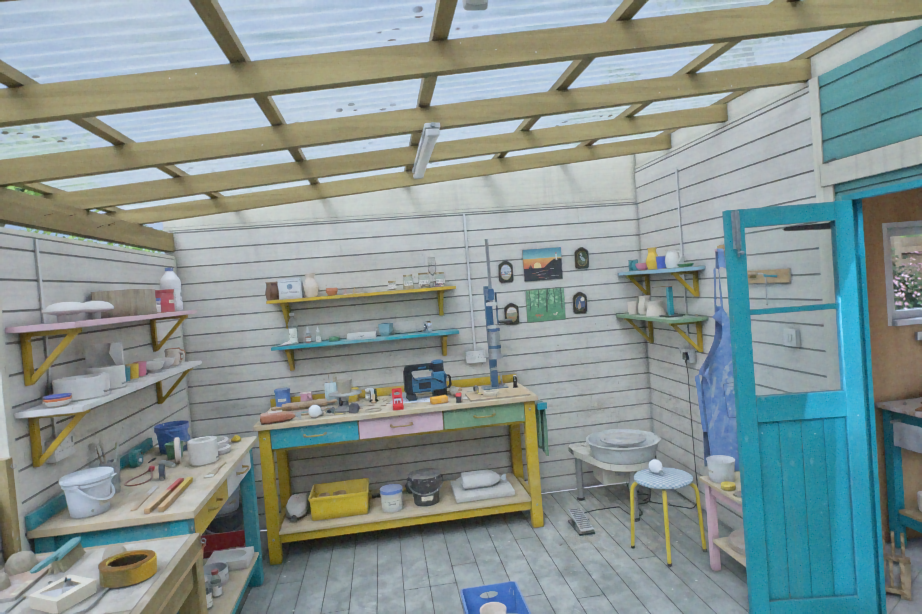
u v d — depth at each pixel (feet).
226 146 7.719
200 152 7.674
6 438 7.079
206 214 11.809
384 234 14.168
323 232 13.965
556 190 14.788
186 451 10.664
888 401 10.875
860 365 8.284
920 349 10.999
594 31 6.160
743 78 8.737
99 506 7.690
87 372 8.617
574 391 14.907
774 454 8.405
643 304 13.928
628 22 6.211
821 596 8.446
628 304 14.448
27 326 7.244
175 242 13.500
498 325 13.557
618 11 6.166
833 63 8.460
